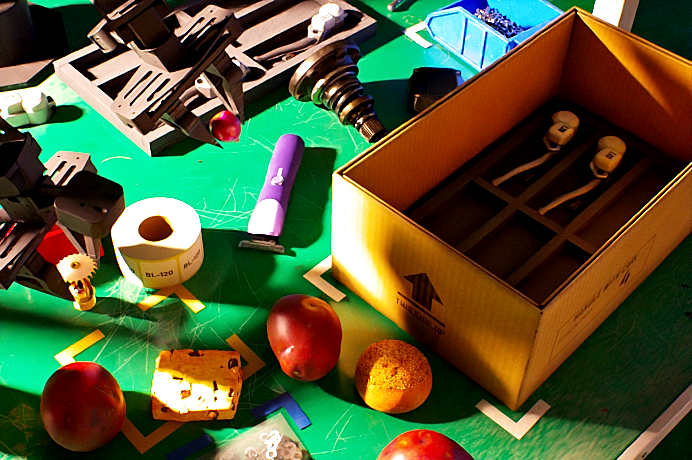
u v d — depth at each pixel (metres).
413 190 1.021
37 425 0.870
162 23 0.889
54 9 1.331
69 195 0.804
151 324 0.953
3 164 0.807
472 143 1.070
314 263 1.014
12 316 0.956
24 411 0.880
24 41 1.231
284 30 1.268
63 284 0.898
